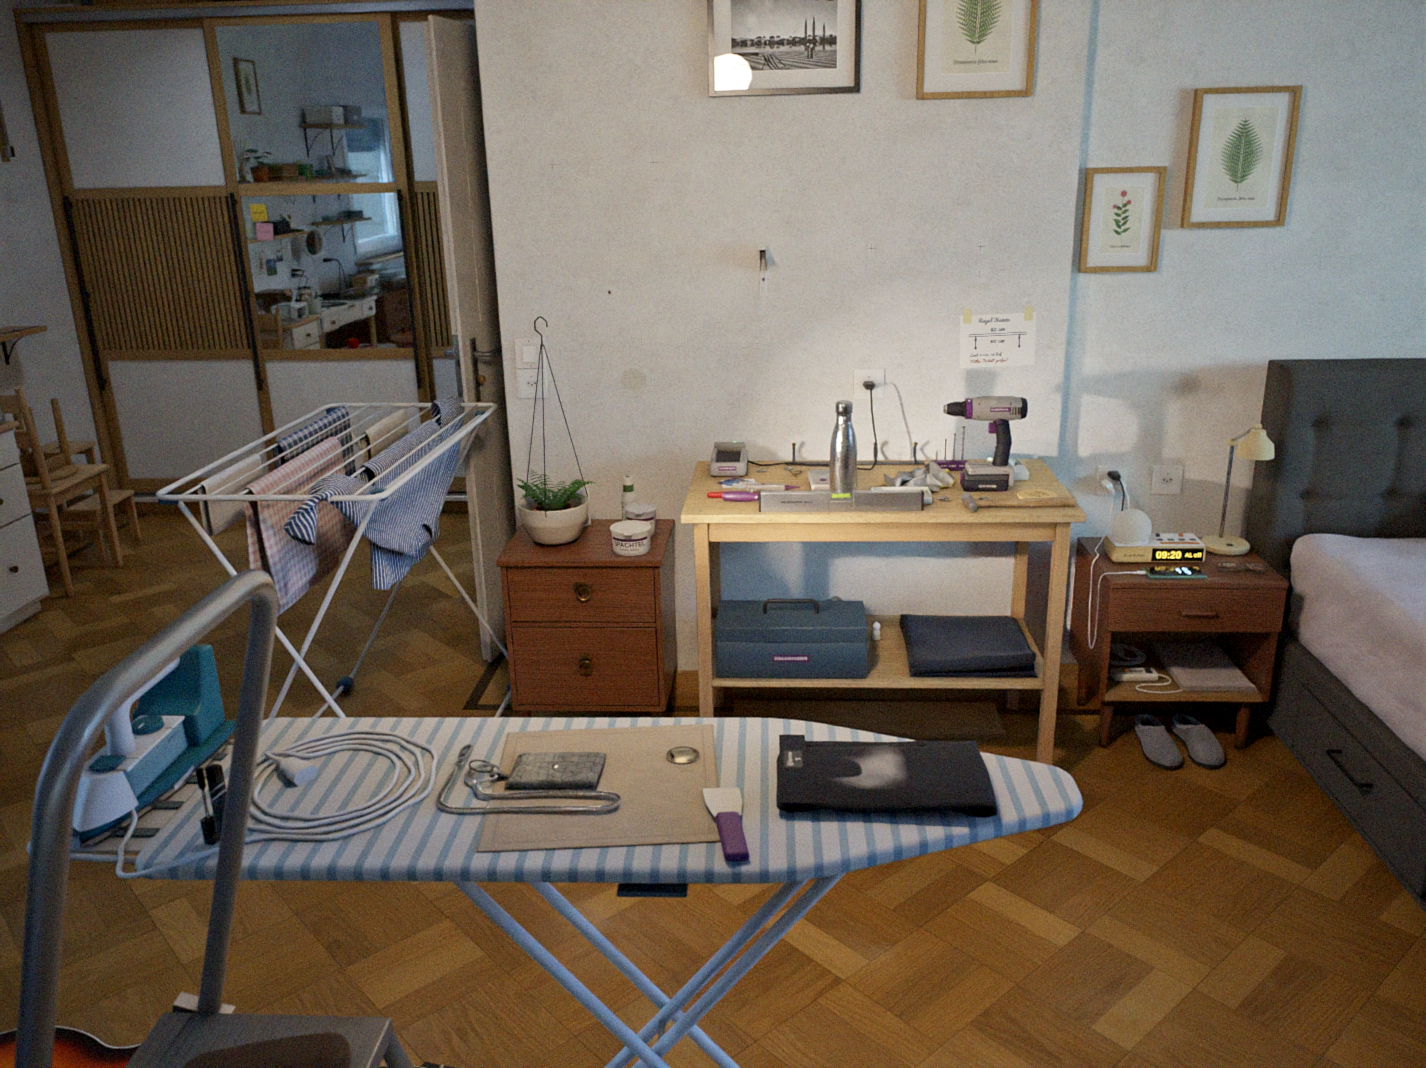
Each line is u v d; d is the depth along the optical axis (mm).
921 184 3106
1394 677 2663
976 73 2990
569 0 3013
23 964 804
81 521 5380
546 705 3251
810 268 3194
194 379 5475
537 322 3288
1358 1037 2192
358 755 1499
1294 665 3074
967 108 3038
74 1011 2336
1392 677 2672
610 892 2674
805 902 1418
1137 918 2543
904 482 3061
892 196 3120
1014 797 1368
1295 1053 2157
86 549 5160
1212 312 3229
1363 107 3039
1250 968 2381
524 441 3402
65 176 5201
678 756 1467
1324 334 3230
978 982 2359
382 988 2381
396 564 3053
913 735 3339
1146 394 3313
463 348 3556
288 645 2745
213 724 1547
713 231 3178
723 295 3232
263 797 1405
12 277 4932
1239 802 2980
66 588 4574
